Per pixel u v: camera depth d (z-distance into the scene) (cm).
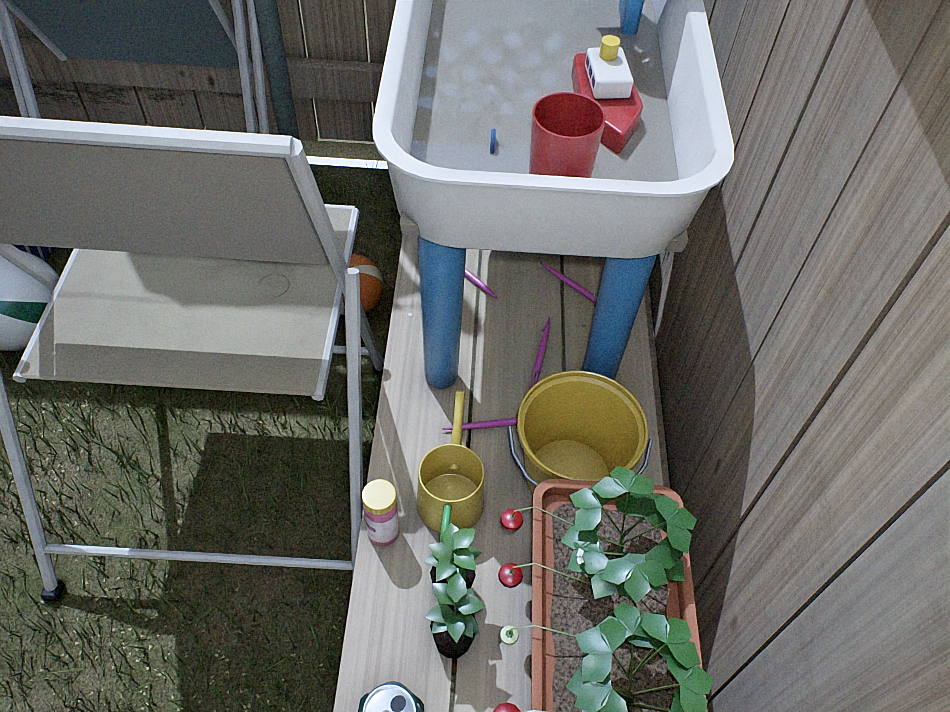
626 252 87.5
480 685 93.4
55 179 94.0
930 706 55.8
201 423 165.6
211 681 136.2
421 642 96.0
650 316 150.3
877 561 63.8
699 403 116.6
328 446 163.6
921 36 62.8
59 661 137.1
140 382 118.7
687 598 86.1
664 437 134.8
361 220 202.3
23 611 141.8
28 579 145.2
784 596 82.0
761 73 98.7
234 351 122.6
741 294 101.1
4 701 133.2
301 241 107.5
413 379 118.3
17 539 149.5
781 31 92.9
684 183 79.4
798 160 85.5
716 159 81.8
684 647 77.1
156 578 146.2
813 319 78.8
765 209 94.5
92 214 103.1
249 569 147.8
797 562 79.3
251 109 180.3
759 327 93.9
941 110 59.0
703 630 108.2
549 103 85.8
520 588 100.4
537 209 82.3
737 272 103.2
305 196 92.6
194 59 186.3
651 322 149.4
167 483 157.4
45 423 163.6
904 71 65.0
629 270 95.0
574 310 127.5
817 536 75.2
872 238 68.0
